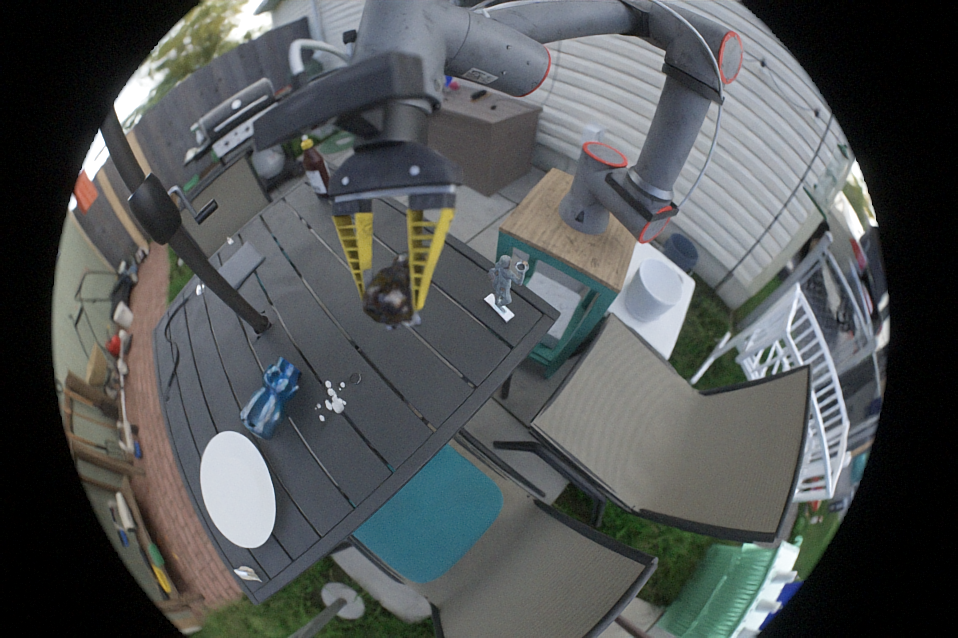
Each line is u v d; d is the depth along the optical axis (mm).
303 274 623
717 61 135
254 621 483
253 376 498
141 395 1050
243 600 574
